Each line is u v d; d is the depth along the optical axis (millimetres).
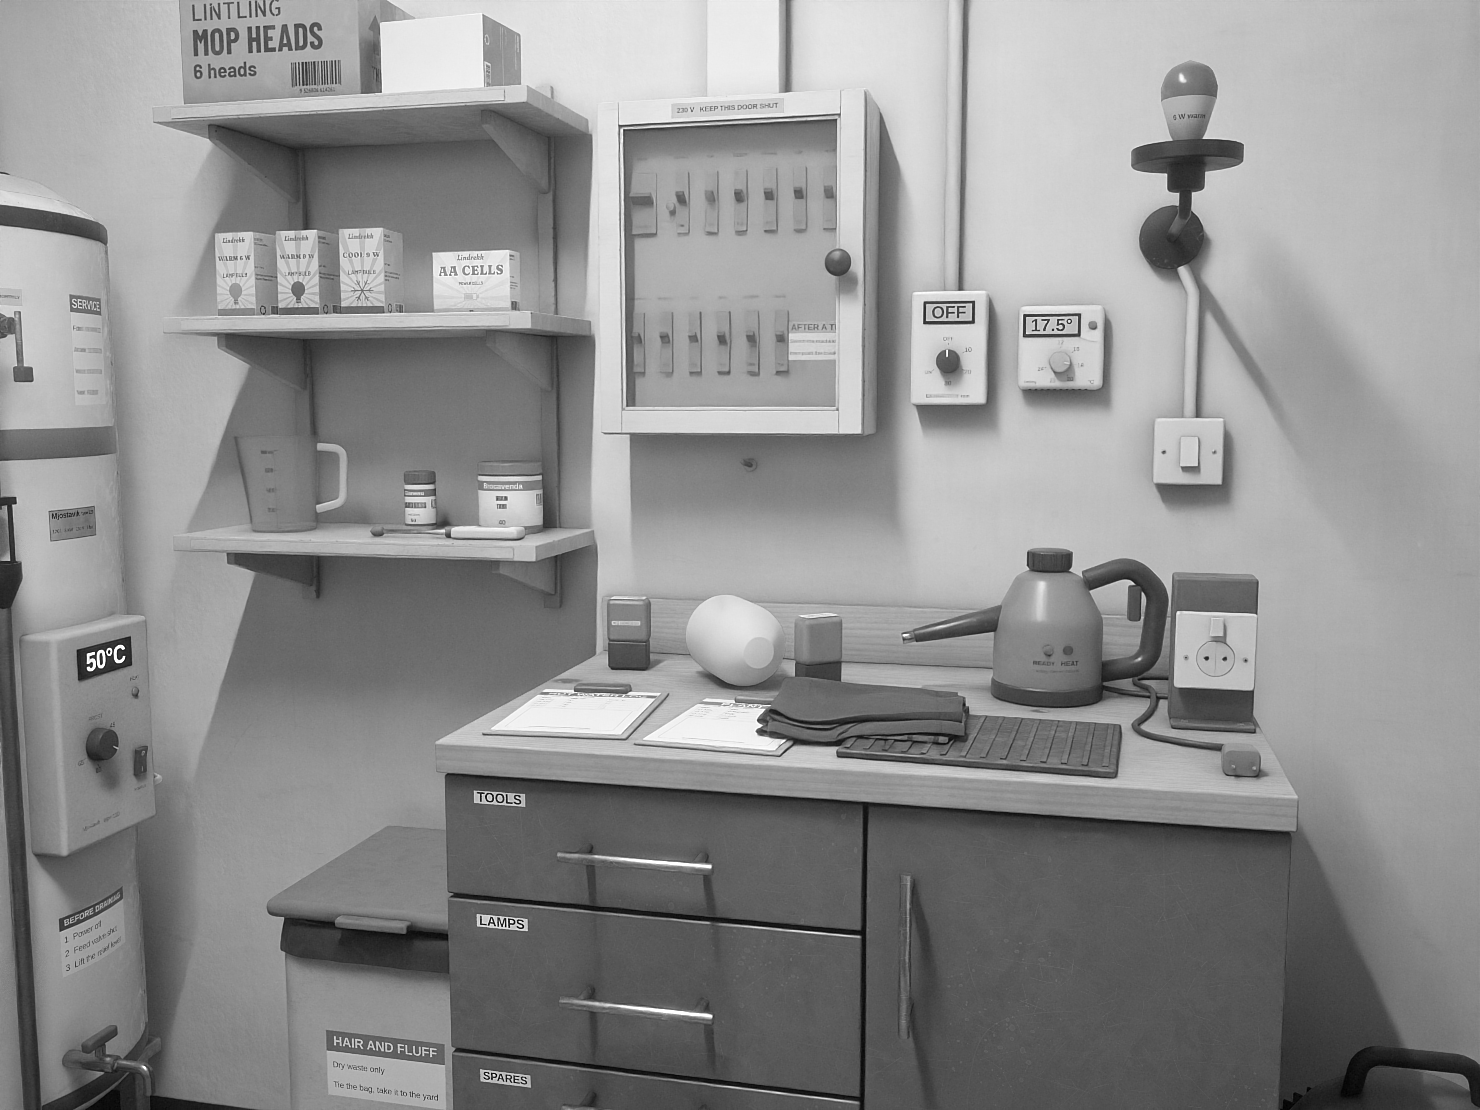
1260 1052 1329
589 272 1977
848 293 1761
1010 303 1841
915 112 1843
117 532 2009
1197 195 1770
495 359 2026
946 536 1896
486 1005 1526
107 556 1959
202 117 1830
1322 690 1800
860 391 1771
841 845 1407
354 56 1800
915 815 1385
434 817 2133
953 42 1799
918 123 1844
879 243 1874
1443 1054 1553
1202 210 1771
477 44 1766
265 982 2241
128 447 2192
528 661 2066
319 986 1802
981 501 1879
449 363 2044
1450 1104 1546
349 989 1792
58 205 1852
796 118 1756
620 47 1930
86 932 1923
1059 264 1820
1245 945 1321
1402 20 1692
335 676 2148
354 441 2096
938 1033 1404
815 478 1931
